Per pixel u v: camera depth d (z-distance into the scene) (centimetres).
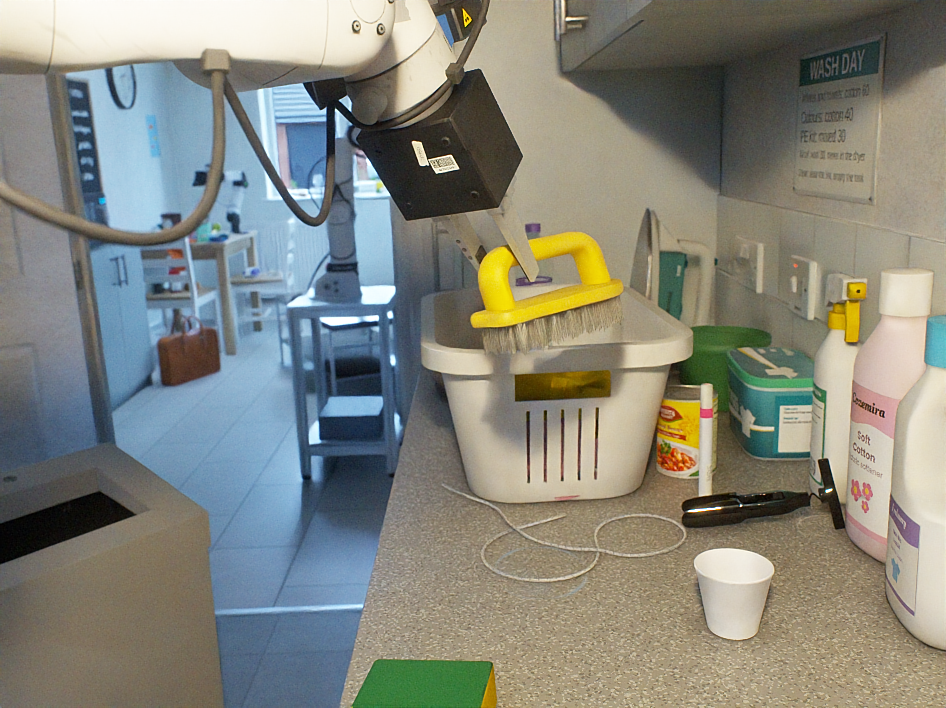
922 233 104.9
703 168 188.2
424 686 67.7
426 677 68.9
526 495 110.3
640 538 100.1
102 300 475.4
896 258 109.5
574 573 92.7
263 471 392.3
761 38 133.1
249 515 345.7
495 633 82.1
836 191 128.0
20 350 243.0
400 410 412.6
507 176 65.2
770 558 94.4
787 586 88.5
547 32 182.5
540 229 191.2
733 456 124.2
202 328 556.3
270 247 737.3
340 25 46.3
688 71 184.0
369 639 82.0
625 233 191.2
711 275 174.1
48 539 165.4
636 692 72.7
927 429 77.2
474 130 61.8
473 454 110.0
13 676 136.6
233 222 664.2
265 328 706.8
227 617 271.1
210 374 566.6
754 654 77.3
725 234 183.6
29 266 238.5
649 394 106.8
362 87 58.9
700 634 80.7
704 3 93.8
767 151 158.6
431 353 104.5
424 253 244.4
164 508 157.4
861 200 120.0
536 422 106.6
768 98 157.2
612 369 104.5
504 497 110.7
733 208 177.3
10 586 134.1
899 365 87.5
